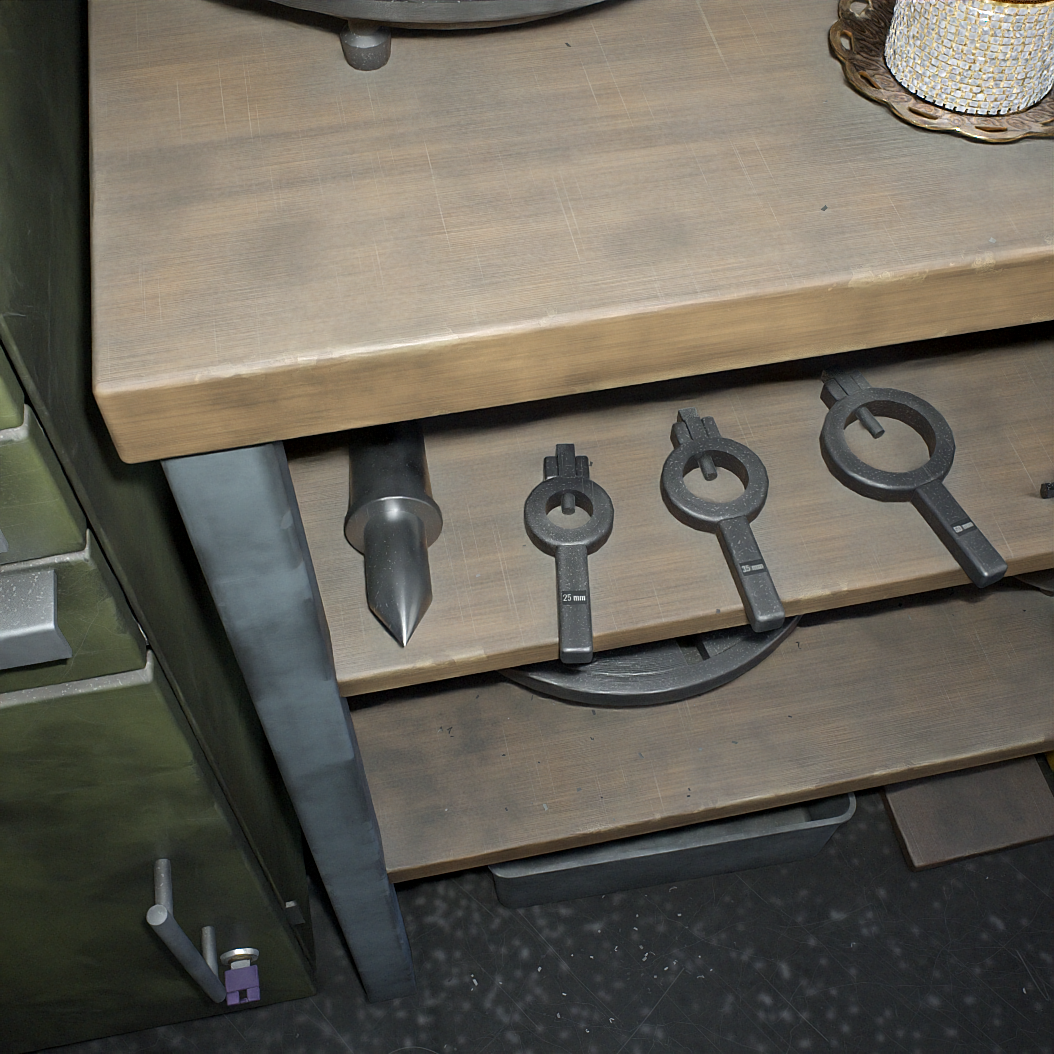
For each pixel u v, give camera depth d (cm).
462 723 90.9
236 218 44.1
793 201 44.7
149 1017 97.6
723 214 44.3
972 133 44.7
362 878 81.9
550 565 65.8
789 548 66.5
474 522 67.3
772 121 47.1
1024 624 95.6
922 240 43.7
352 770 68.3
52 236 49.9
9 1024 92.3
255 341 40.9
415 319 41.5
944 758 89.5
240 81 48.3
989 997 106.9
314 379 41.3
